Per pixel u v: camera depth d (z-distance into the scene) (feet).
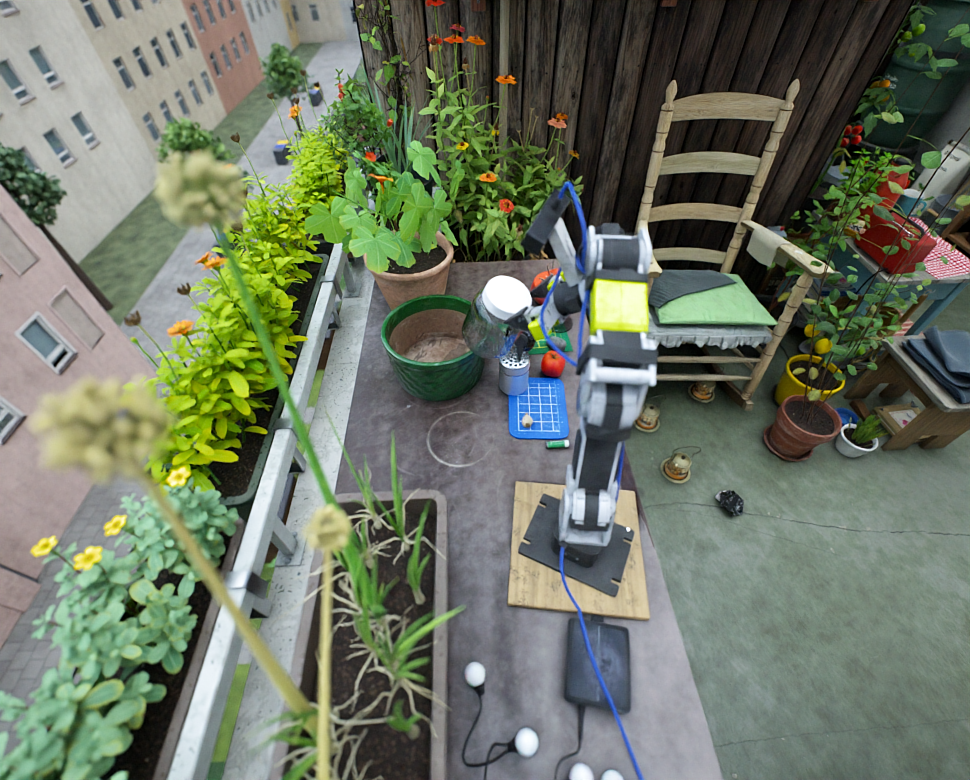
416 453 3.159
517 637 2.400
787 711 4.274
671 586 5.023
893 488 5.769
